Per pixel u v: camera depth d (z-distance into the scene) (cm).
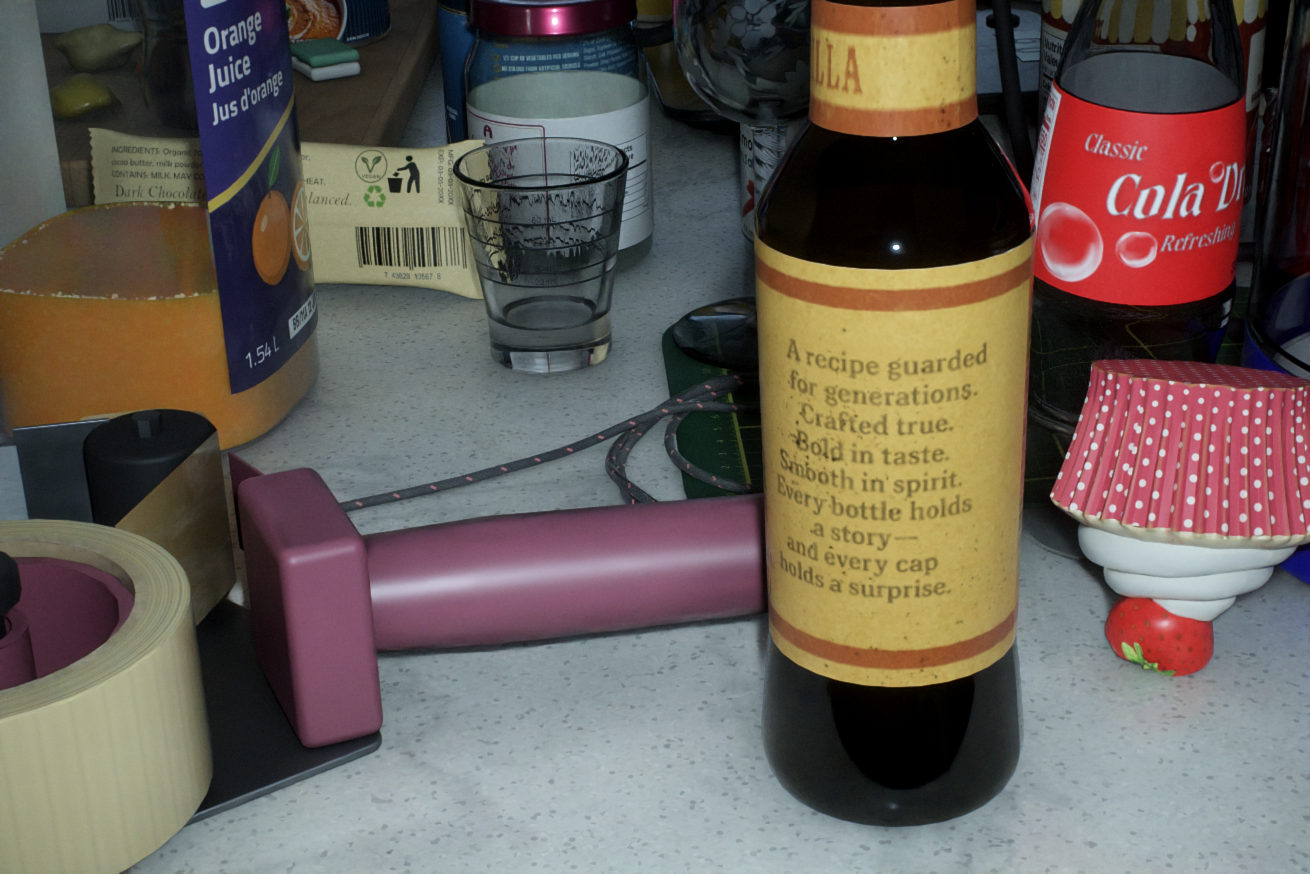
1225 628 57.9
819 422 46.1
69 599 52.6
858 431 45.7
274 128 69.2
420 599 53.3
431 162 81.0
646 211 85.2
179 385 68.1
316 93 103.2
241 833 50.5
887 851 49.1
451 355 77.7
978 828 49.8
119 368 68.0
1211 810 50.2
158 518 55.5
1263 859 48.4
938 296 44.3
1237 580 54.0
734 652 57.5
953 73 44.1
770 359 46.8
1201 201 55.9
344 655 52.4
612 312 81.2
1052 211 57.4
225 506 59.3
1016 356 46.2
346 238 82.2
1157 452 52.9
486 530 54.1
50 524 53.5
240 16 66.1
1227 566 53.4
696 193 94.2
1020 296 45.7
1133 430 53.4
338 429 71.9
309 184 81.8
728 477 66.9
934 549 46.7
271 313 69.9
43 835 46.5
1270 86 431.2
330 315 81.8
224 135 66.1
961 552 47.0
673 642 58.1
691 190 94.7
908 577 46.9
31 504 59.5
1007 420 46.6
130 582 50.9
